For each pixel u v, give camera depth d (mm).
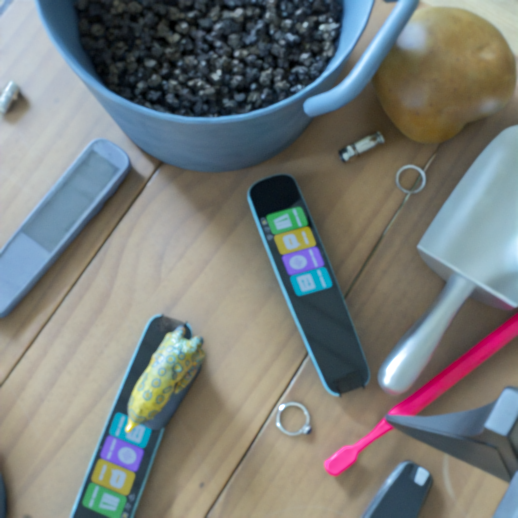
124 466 515
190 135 472
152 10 530
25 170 572
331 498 529
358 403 543
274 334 552
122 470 515
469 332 556
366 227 570
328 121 587
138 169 575
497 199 572
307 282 546
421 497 519
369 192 576
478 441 368
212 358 547
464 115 534
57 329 548
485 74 522
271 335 551
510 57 538
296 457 534
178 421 537
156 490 527
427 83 523
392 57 533
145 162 576
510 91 541
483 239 567
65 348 546
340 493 530
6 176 571
